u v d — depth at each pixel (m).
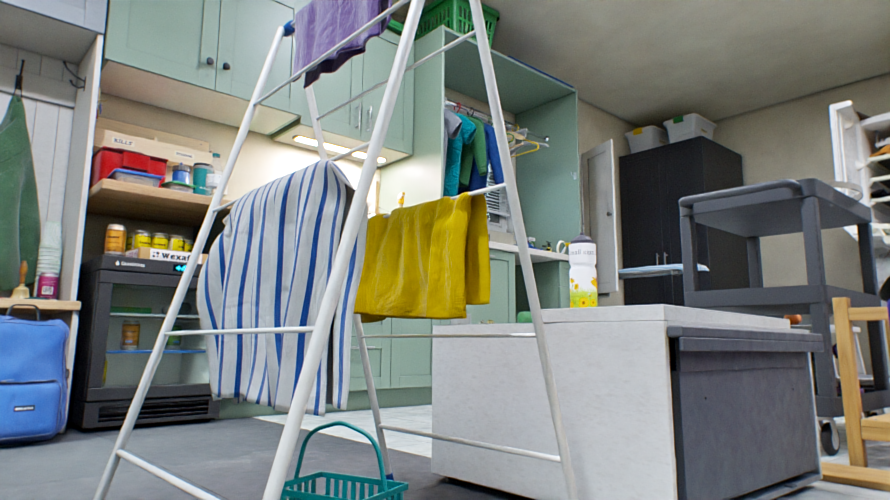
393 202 3.580
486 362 1.290
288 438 0.598
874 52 4.459
